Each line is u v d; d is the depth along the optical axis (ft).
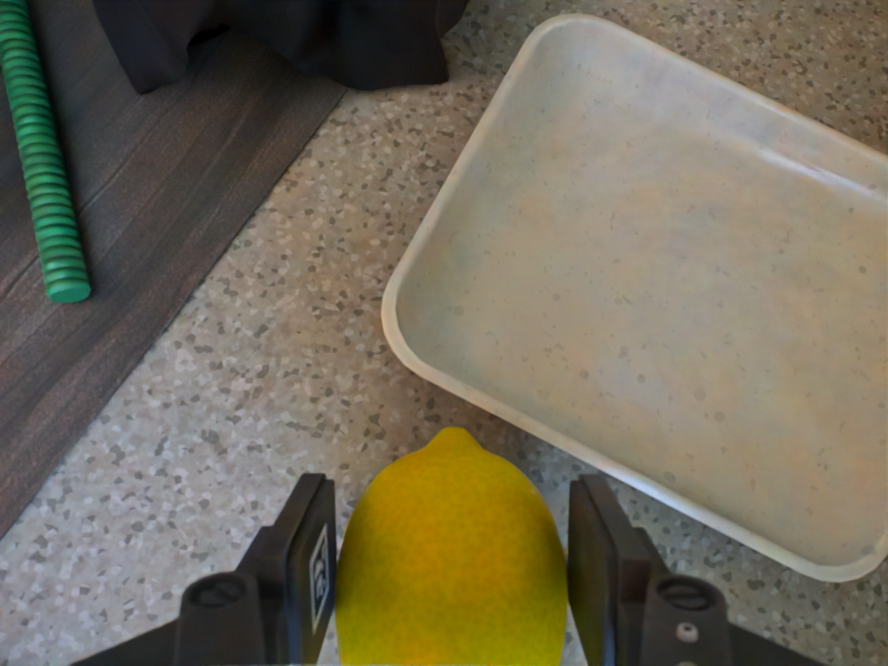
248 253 0.656
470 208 0.662
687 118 0.714
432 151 0.704
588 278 0.664
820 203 0.712
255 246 0.658
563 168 0.695
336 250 0.665
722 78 0.675
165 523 0.584
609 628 0.383
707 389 0.645
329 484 0.480
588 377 0.637
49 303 0.620
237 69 0.703
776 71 0.773
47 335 0.612
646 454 0.621
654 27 0.773
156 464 0.596
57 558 0.568
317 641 0.435
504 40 0.750
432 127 0.712
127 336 0.618
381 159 0.696
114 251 0.639
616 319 0.655
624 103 0.721
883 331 0.673
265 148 0.682
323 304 0.649
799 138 0.686
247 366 0.626
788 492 0.625
